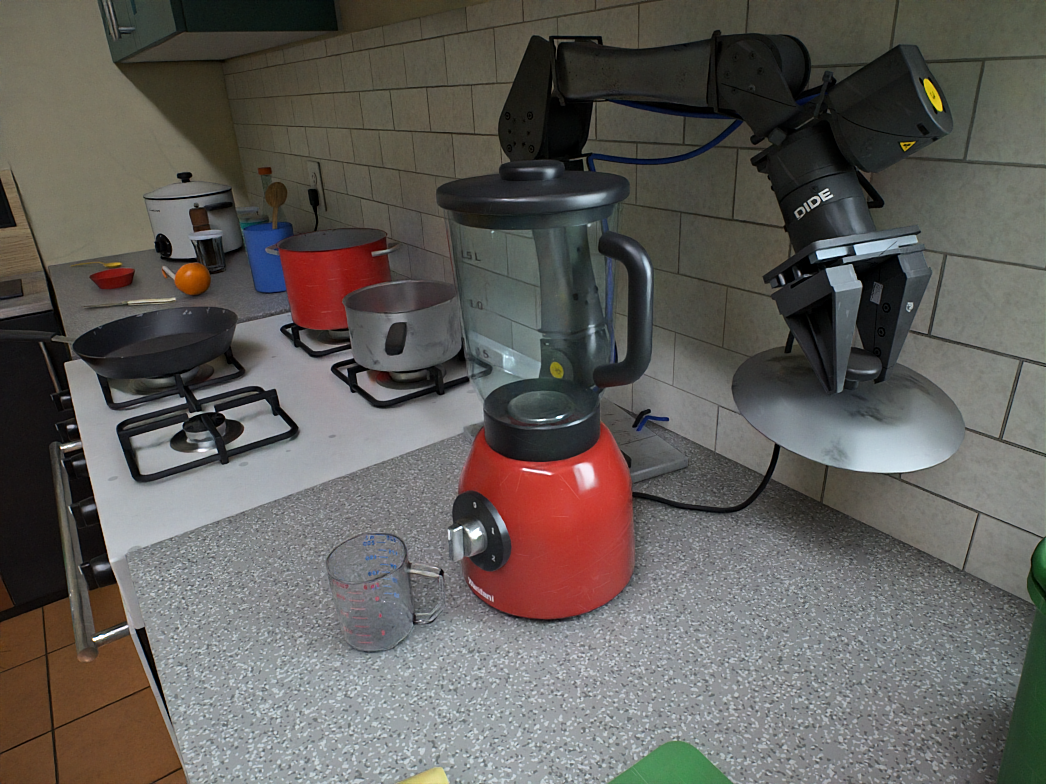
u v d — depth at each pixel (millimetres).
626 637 577
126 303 1599
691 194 774
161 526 770
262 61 1848
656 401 921
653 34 754
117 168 2108
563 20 863
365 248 1222
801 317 554
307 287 1220
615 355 807
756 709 504
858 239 504
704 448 863
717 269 773
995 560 605
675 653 558
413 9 1174
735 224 736
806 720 493
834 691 515
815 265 544
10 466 1785
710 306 797
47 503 1866
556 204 452
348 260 1208
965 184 542
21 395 1751
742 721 495
